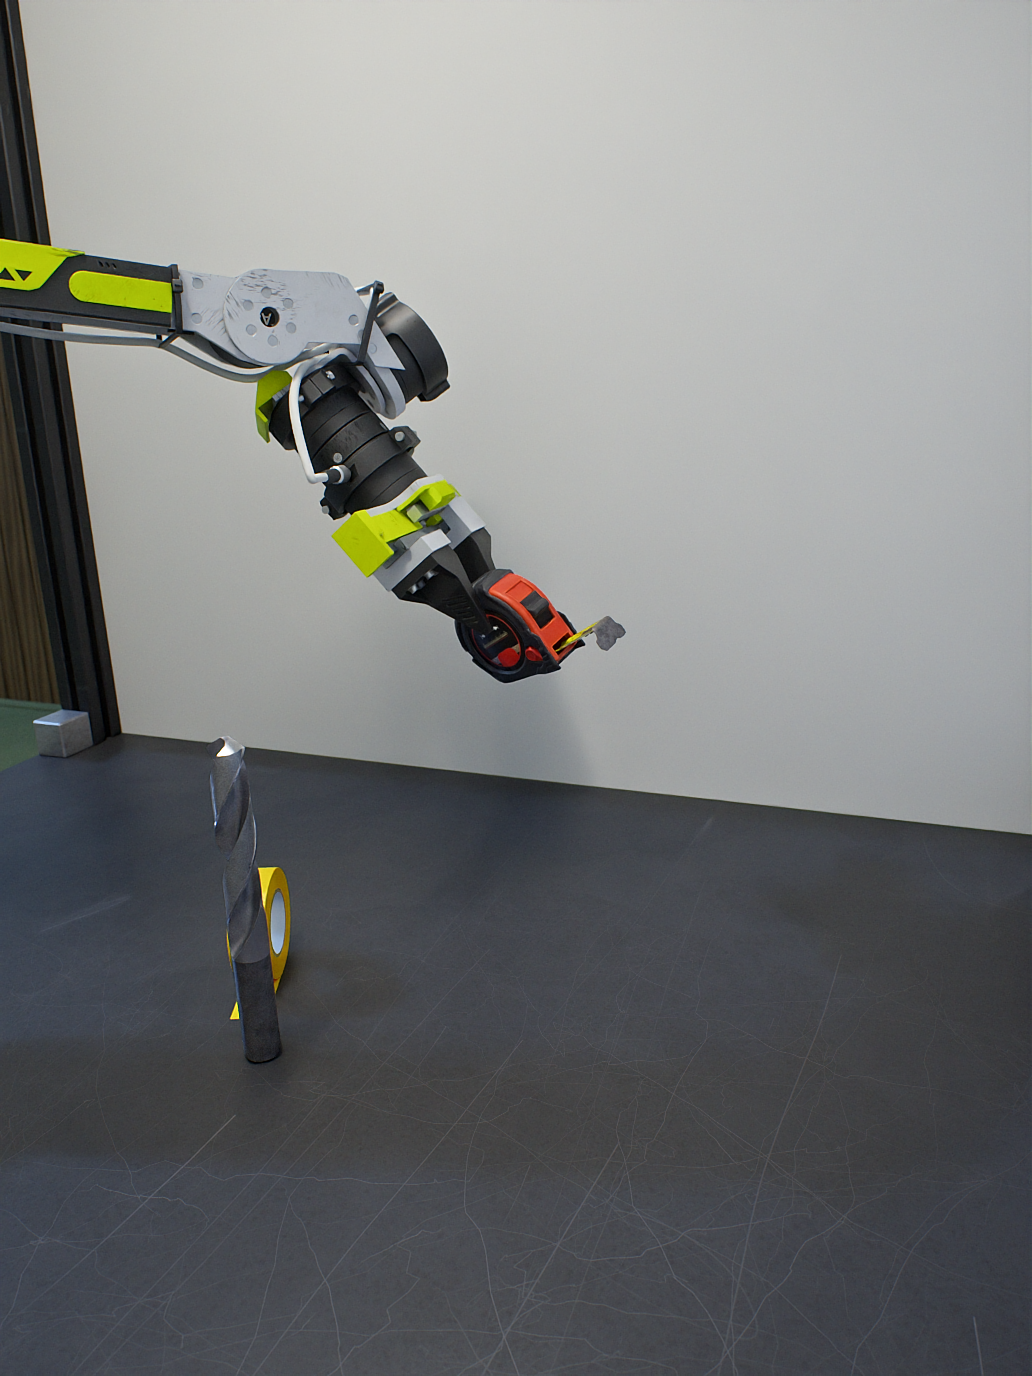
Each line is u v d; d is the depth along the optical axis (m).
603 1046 0.522
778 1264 0.387
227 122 0.814
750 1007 0.550
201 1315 0.373
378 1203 0.425
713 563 0.772
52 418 0.925
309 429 0.632
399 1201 0.425
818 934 0.621
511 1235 0.406
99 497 0.970
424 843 0.766
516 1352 0.355
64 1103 0.491
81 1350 0.360
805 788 0.796
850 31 0.641
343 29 0.758
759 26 0.659
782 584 0.757
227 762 0.470
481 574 0.685
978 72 0.622
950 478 0.695
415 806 0.835
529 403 0.789
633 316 0.742
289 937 0.621
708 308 0.721
